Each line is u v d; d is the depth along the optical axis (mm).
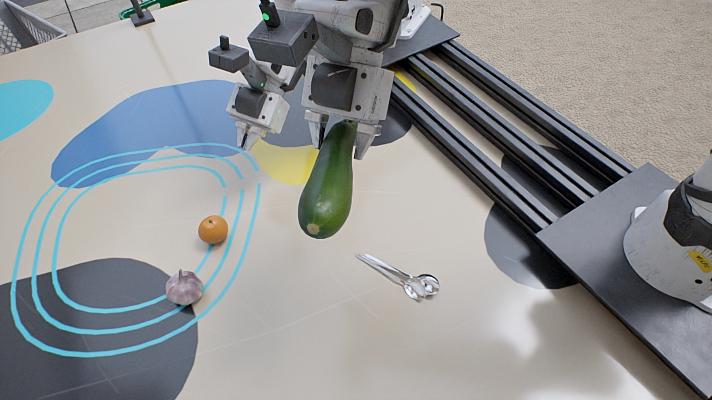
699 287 573
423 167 836
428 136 877
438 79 948
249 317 653
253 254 724
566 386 575
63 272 714
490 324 633
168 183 832
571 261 643
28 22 2069
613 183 776
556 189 769
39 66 1105
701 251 541
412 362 602
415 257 709
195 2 1296
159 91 1020
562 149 847
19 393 594
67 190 830
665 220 573
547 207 765
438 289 655
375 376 592
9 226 779
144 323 652
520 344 613
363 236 739
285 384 589
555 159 784
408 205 778
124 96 1013
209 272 704
